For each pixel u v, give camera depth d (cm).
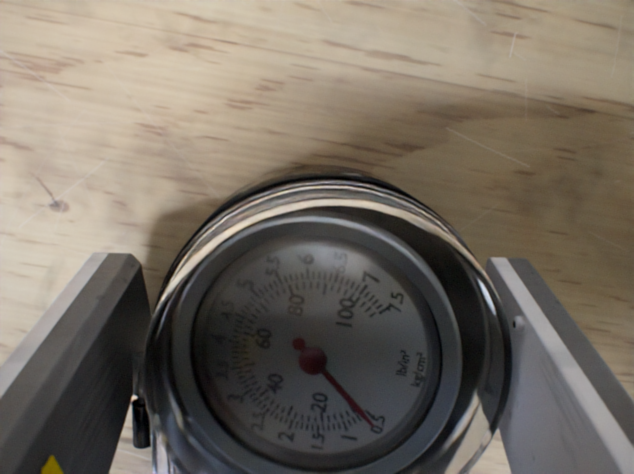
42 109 10.6
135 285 9.8
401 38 10.8
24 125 10.7
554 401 7.4
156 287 11.6
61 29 10.3
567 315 8.5
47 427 6.5
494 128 11.3
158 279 11.5
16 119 10.6
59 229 11.2
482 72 11.0
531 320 8.3
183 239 11.4
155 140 10.9
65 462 7.0
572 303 12.3
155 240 11.3
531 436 8.2
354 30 10.7
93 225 11.2
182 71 10.6
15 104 10.6
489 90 11.1
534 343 8.1
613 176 11.7
